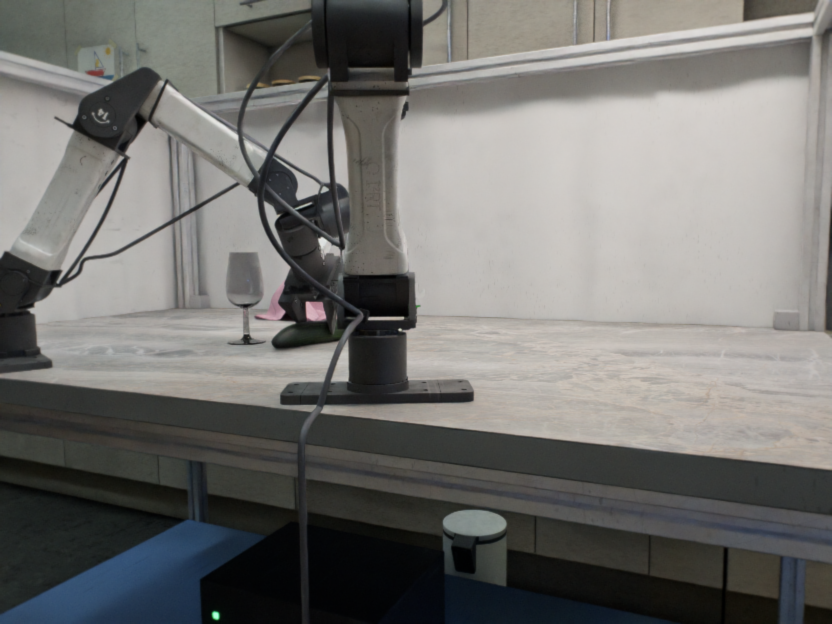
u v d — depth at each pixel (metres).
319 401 0.602
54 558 2.173
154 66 2.599
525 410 0.640
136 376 0.836
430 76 1.487
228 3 2.424
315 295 1.051
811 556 0.482
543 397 0.696
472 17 2.050
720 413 0.622
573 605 1.424
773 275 1.273
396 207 0.636
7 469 2.885
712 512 0.508
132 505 2.581
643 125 1.351
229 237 1.823
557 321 1.425
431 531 1.968
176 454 0.737
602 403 0.666
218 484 2.300
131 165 1.705
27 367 0.881
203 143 0.964
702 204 1.323
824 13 1.058
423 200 1.565
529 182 1.453
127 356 0.999
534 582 1.917
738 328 1.272
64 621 1.381
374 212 0.632
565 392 0.719
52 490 2.773
